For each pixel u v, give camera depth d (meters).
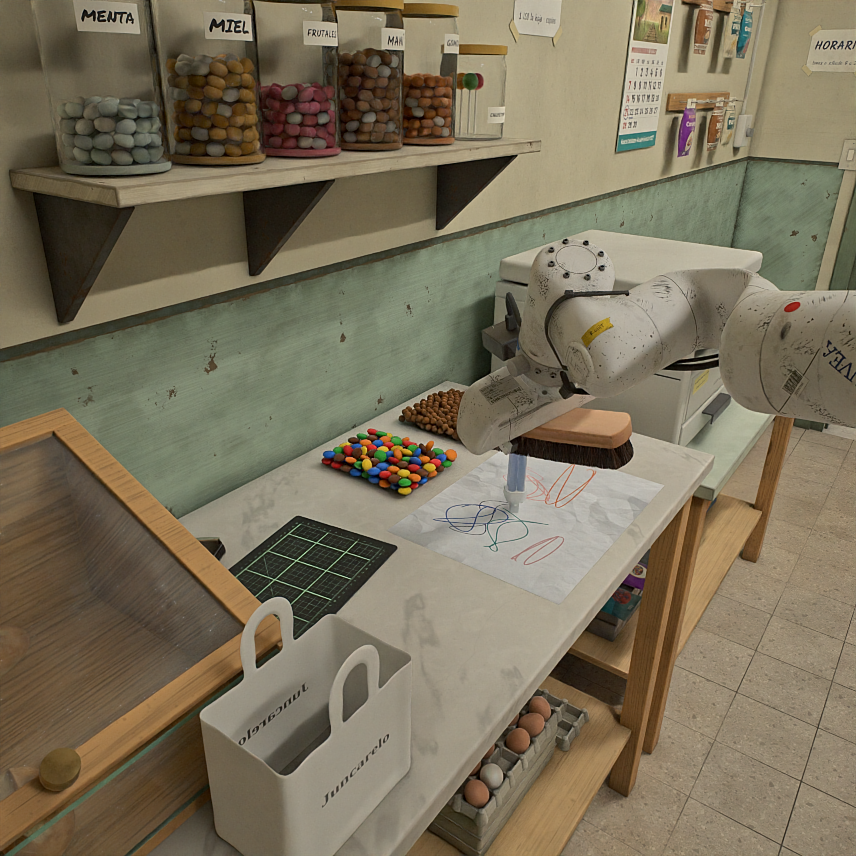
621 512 1.192
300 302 1.257
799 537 2.704
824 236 3.245
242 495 1.217
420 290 1.533
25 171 0.816
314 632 0.724
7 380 0.889
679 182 2.655
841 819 1.673
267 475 1.278
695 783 1.750
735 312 0.508
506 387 0.764
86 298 0.944
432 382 1.665
